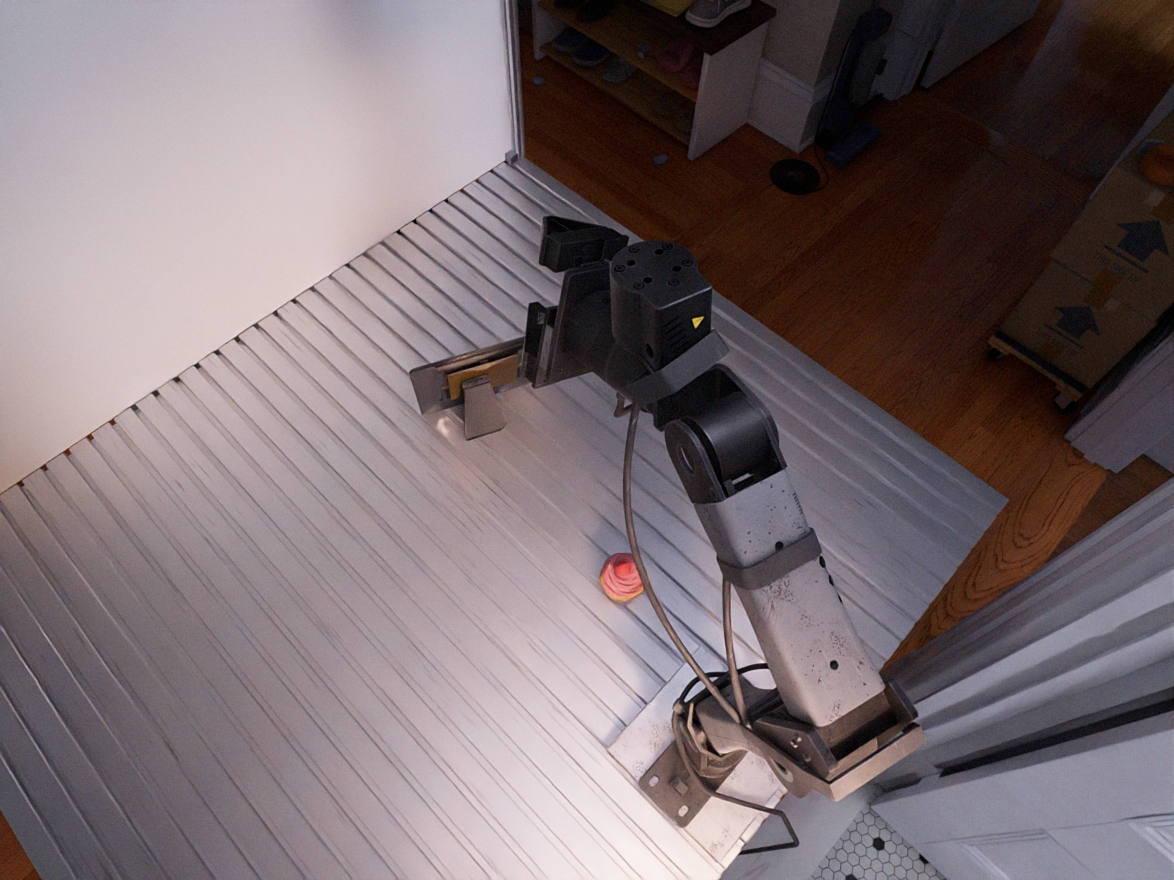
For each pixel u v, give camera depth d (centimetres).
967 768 150.0
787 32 261.4
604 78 295.7
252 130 105.1
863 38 251.7
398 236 138.4
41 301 98.0
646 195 274.1
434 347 126.1
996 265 260.6
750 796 91.4
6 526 108.8
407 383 122.5
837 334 244.2
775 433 53.0
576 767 95.5
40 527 108.9
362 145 121.0
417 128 127.2
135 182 97.4
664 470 115.5
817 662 52.0
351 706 98.7
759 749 66.1
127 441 117.6
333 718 96.7
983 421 228.7
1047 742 124.0
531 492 113.3
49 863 87.7
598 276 60.6
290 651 100.8
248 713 96.8
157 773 93.0
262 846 89.3
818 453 117.4
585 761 94.8
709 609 104.9
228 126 102.1
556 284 134.3
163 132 96.0
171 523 109.6
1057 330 213.6
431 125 129.1
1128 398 201.7
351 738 95.6
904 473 117.3
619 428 119.0
